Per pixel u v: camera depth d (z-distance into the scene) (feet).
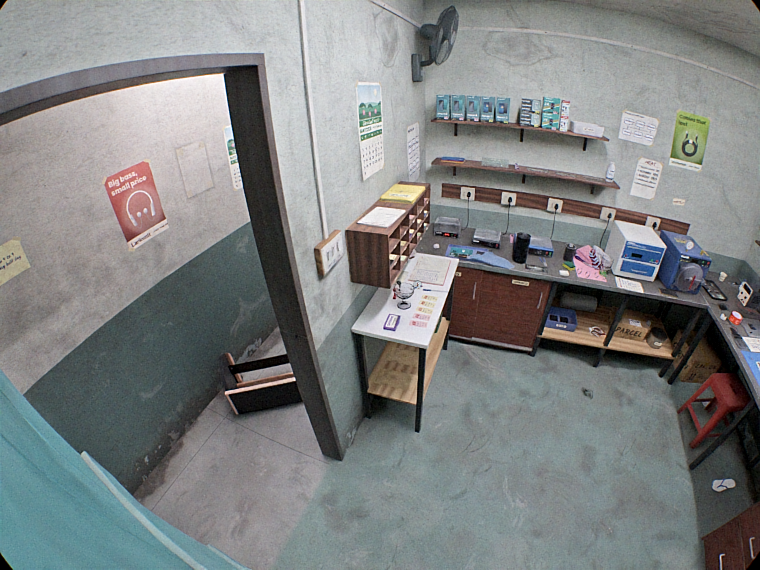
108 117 3.847
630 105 5.596
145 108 4.443
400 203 5.388
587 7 4.817
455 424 6.610
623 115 5.787
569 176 6.692
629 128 5.876
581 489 4.930
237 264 7.616
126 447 4.913
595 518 4.373
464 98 6.571
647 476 4.761
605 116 5.993
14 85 0.800
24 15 0.673
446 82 7.017
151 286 5.380
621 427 5.883
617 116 5.866
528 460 5.677
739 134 4.516
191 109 5.377
